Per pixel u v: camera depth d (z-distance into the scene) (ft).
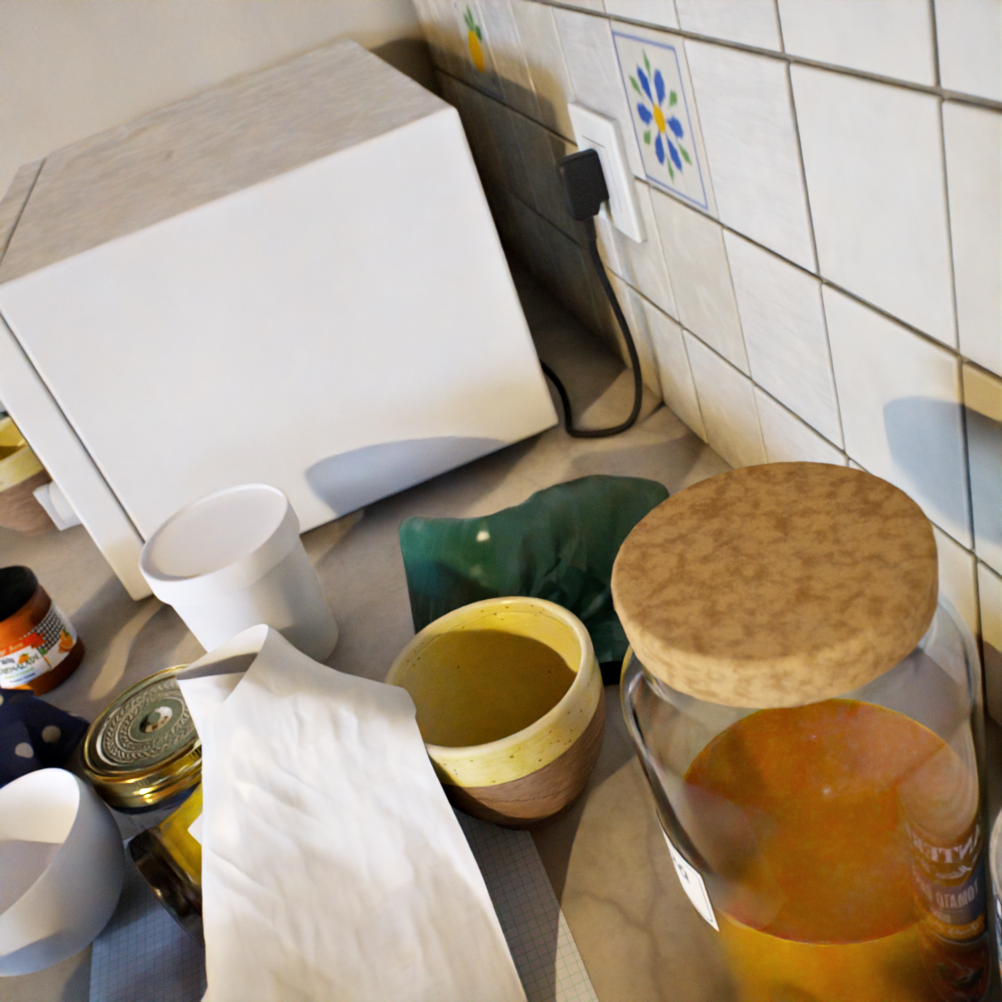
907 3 1.129
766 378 1.982
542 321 3.388
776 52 1.464
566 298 3.326
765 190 1.649
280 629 2.186
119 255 2.236
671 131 1.922
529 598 1.809
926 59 1.138
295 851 1.598
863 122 1.311
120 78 3.598
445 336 2.532
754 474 1.177
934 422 1.450
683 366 2.444
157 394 2.402
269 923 1.564
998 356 1.240
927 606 0.981
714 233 1.929
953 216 1.209
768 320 1.857
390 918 1.577
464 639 1.865
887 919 1.160
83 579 2.915
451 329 2.527
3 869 1.936
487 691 1.911
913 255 1.329
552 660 1.865
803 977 1.206
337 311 2.428
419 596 2.158
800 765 1.357
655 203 2.166
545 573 2.061
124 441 2.433
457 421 2.650
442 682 1.869
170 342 2.354
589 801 1.783
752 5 1.446
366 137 2.296
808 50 1.357
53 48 3.502
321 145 2.362
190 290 2.312
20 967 1.713
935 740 1.327
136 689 2.019
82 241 2.298
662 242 2.227
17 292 2.214
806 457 1.952
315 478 2.614
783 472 1.164
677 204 2.052
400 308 2.467
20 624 2.425
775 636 0.967
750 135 1.619
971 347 1.286
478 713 1.908
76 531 3.165
